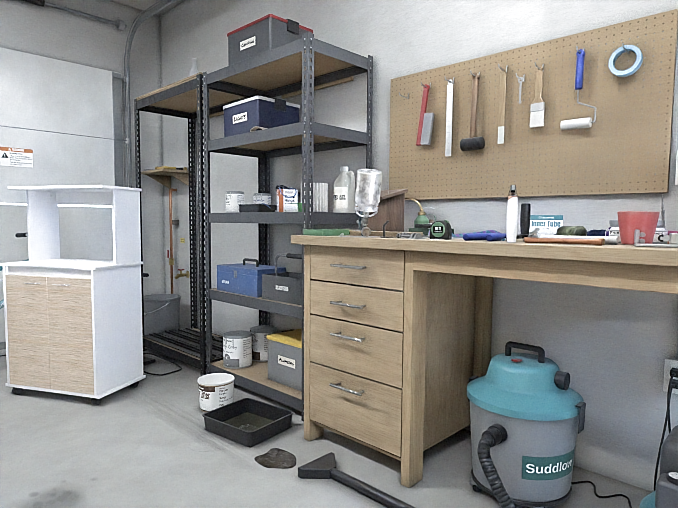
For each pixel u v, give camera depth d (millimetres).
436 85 2306
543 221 1884
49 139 3607
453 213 2305
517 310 2110
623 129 1774
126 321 2726
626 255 1231
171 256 4129
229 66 2691
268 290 2578
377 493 1698
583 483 1841
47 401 2623
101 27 3866
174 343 3415
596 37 1821
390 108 2500
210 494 1747
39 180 3578
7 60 3398
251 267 2765
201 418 2415
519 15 2044
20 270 2641
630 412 1825
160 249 4317
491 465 1490
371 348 1891
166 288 4347
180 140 4051
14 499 1706
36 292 2599
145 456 2023
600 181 1835
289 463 1971
